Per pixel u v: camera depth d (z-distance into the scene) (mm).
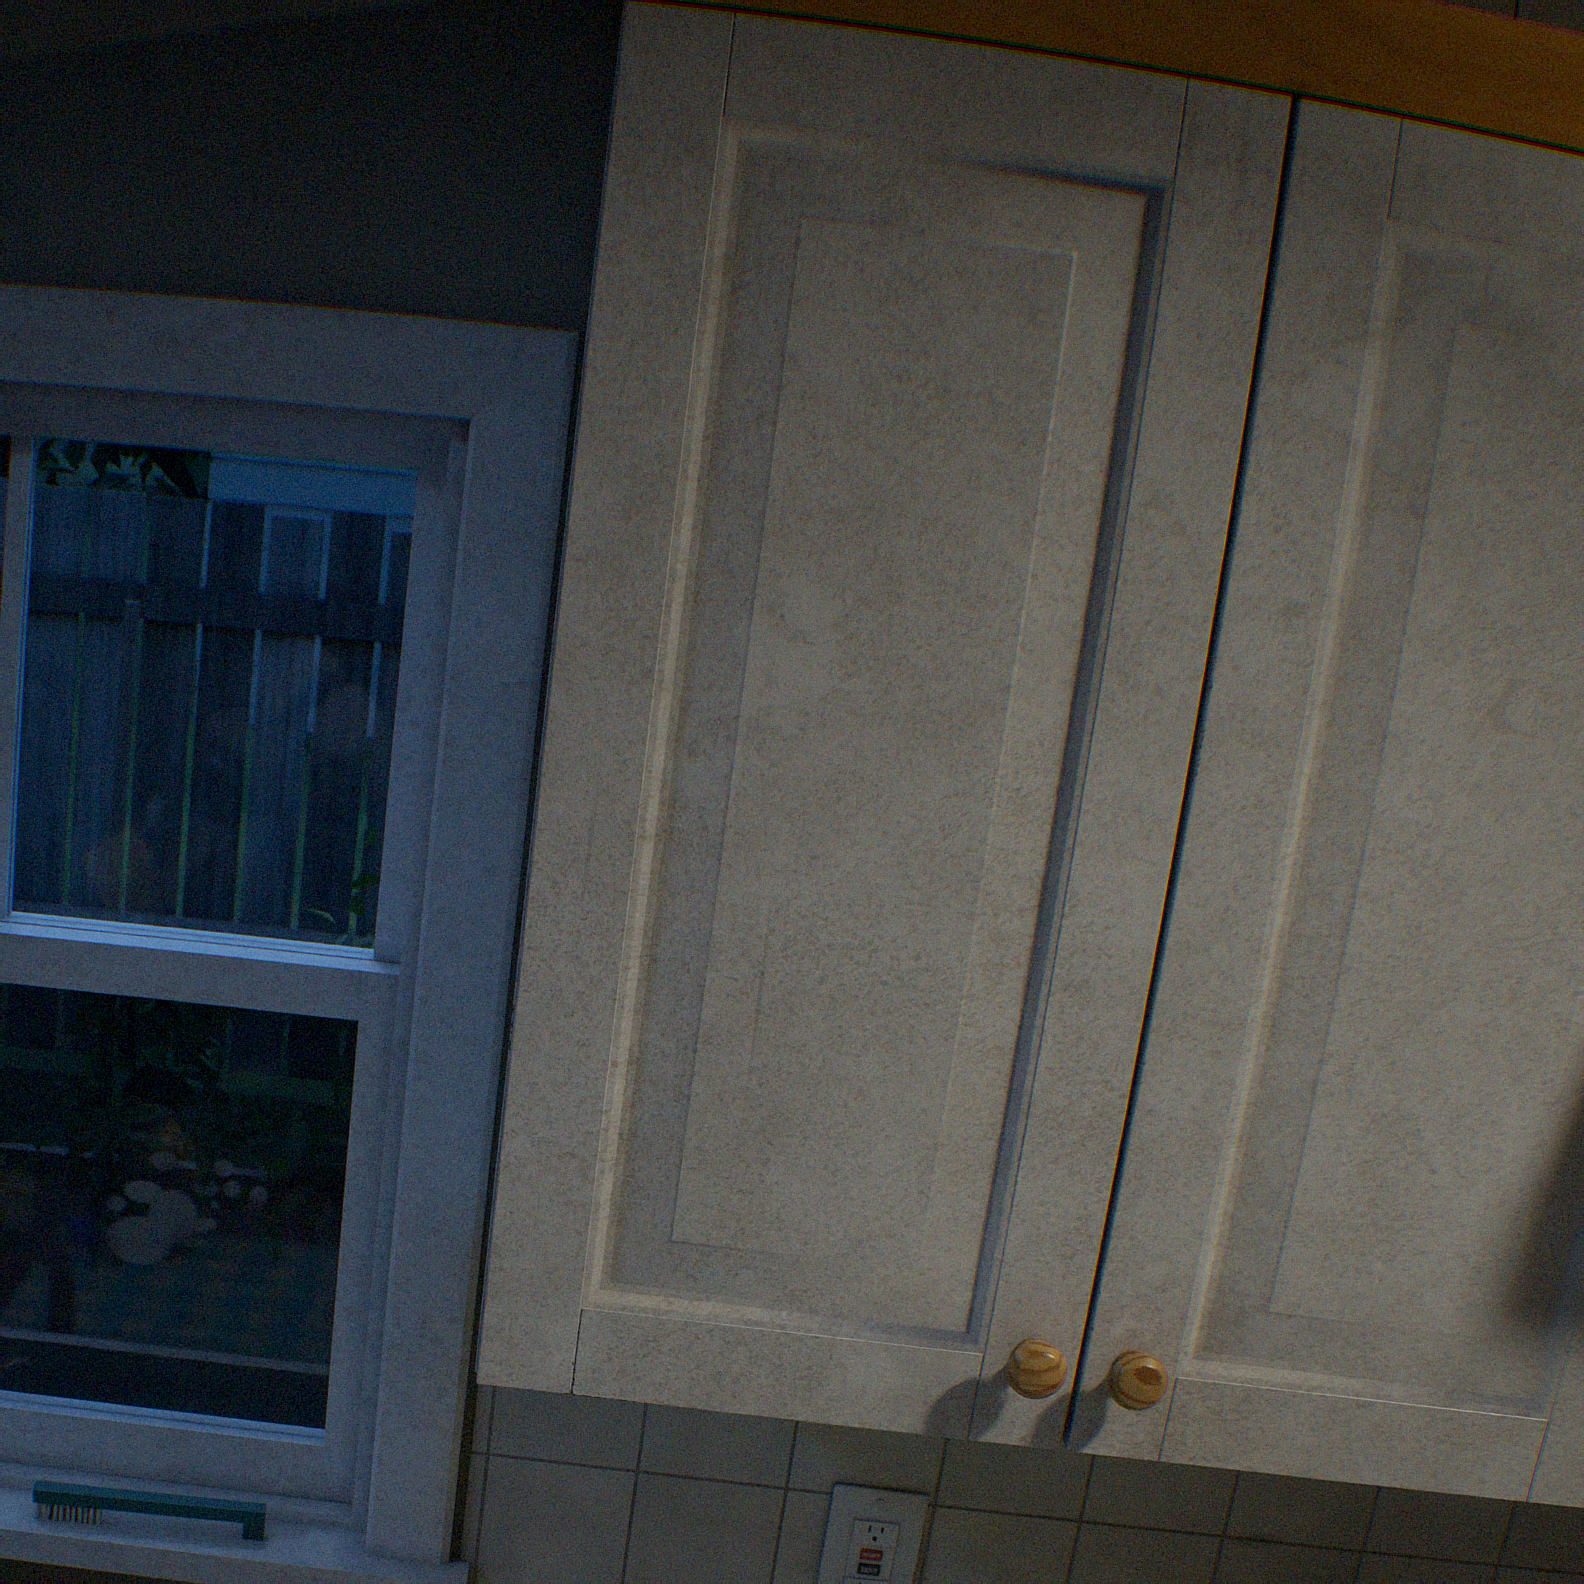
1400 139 1155
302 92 1451
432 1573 1785
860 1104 1357
